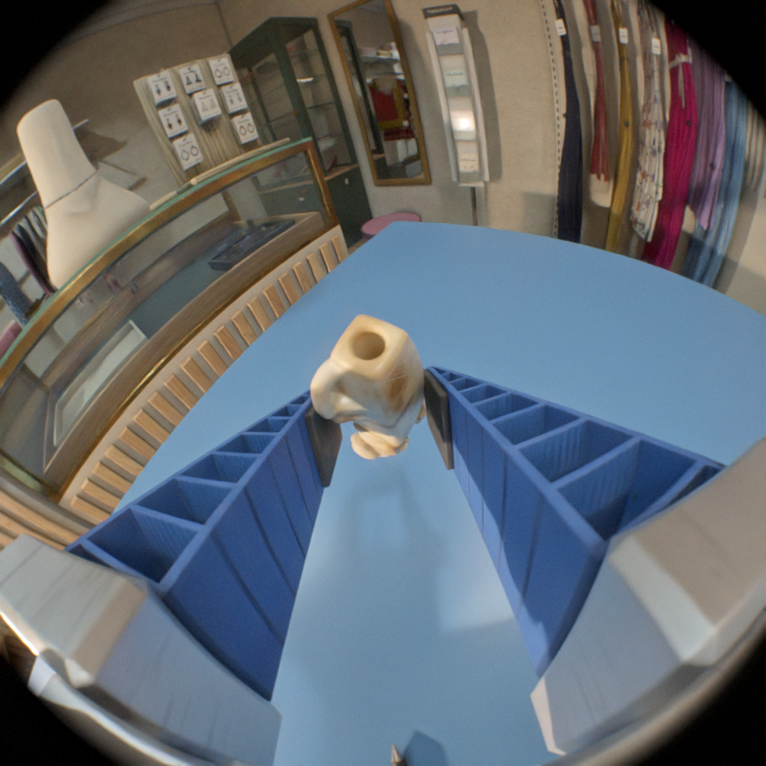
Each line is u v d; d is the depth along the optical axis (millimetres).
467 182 1344
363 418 78
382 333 64
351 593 196
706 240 680
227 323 565
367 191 2152
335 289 487
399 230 602
